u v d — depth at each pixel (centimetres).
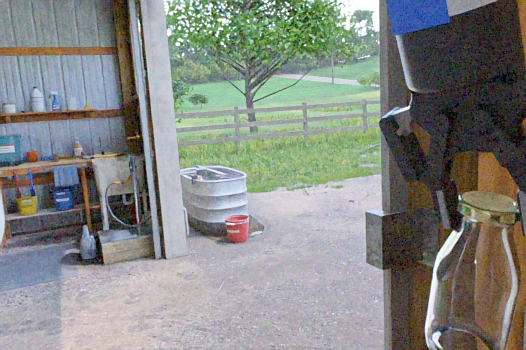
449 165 34.8
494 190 41.0
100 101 537.9
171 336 259.7
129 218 467.2
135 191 405.7
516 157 28.7
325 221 488.8
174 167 388.9
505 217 30.8
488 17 25.5
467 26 25.7
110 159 489.2
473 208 31.7
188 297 312.5
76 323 284.2
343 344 238.9
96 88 534.5
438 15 25.9
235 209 458.6
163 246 401.4
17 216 479.2
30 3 496.5
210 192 449.8
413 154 36.6
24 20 494.6
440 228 91.7
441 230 91.5
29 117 504.7
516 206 31.7
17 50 491.7
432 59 27.4
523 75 27.5
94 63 530.3
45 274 378.0
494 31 25.8
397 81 90.3
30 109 508.0
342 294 301.0
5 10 485.9
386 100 90.0
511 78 27.3
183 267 373.6
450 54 26.7
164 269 371.8
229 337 254.1
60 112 516.0
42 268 393.9
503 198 33.4
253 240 434.9
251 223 499.0
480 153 41.9
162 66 373.9
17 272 387.8
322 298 296.9
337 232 444.8
